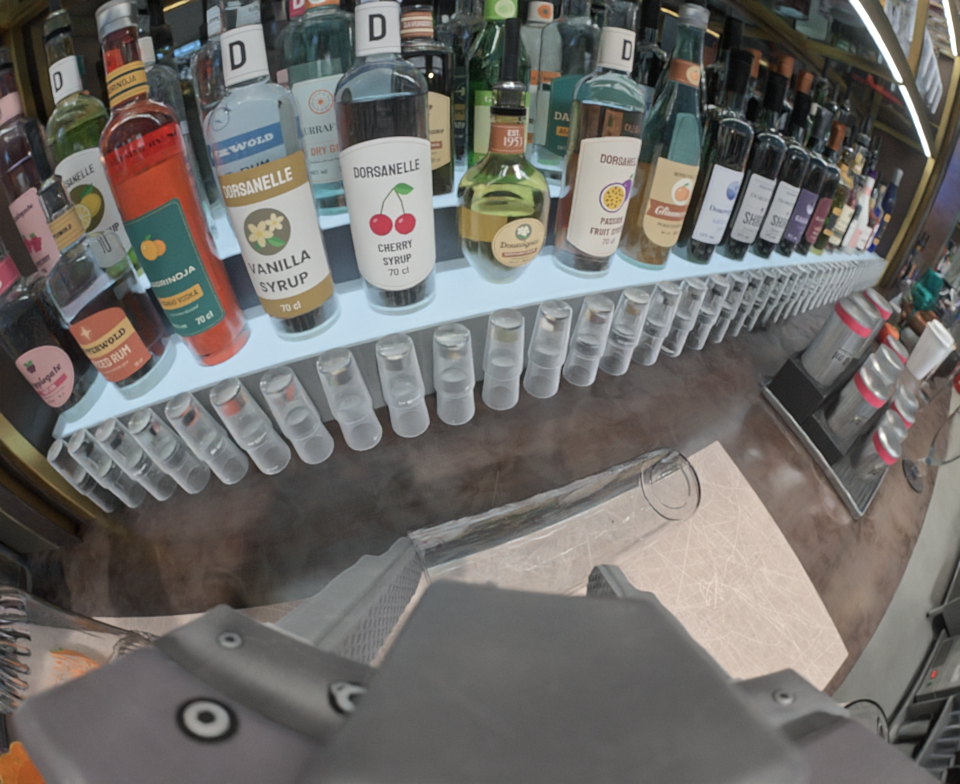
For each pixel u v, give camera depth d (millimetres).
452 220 364
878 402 254
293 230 230
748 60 230
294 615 65
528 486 327
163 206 169
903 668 523
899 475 302
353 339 316
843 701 574
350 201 248
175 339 301
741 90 262
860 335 266
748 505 304
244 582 242
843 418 301
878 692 513
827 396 328
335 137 257
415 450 350
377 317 343
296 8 204
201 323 242
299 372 307
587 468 341
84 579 188
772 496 309
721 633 220
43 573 165
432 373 376
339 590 84
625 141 265
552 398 400
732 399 405
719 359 457
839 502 292
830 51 300
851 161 433
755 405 399
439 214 353
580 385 413
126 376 223
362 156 214
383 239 264
